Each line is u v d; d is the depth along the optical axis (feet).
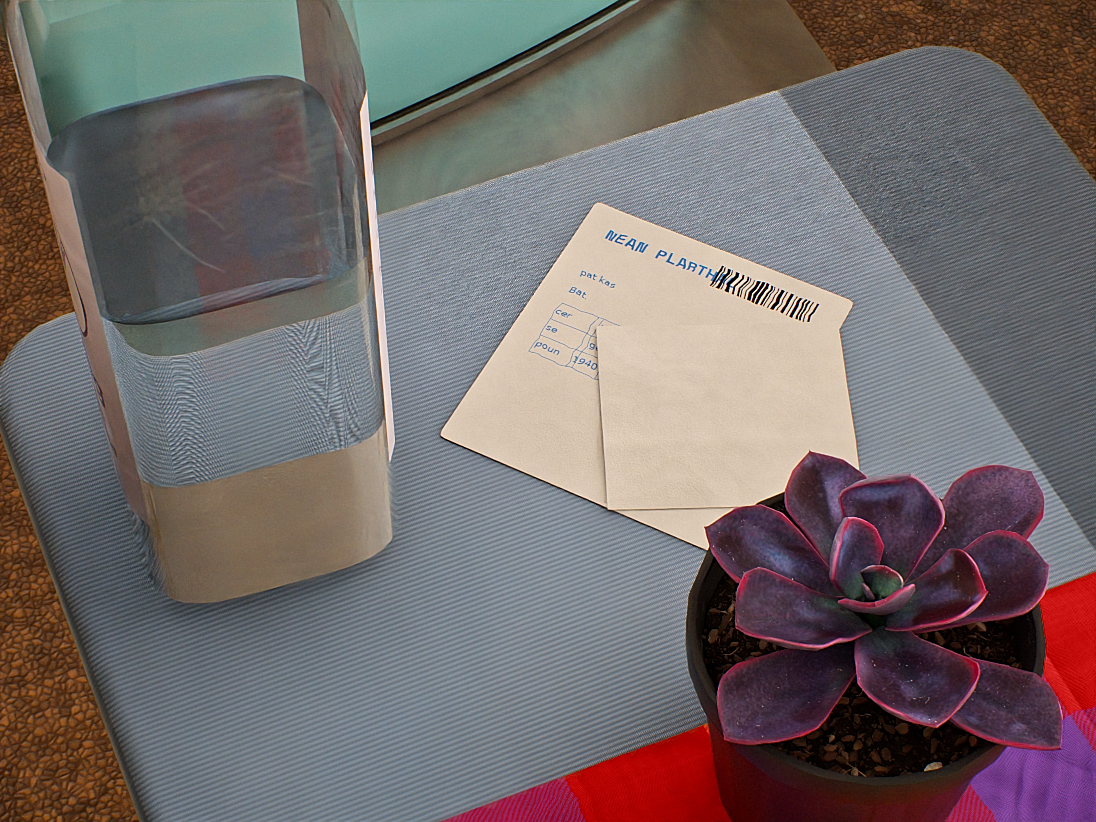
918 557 1.853
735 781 1.941
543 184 2.519
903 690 1.784
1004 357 2.376
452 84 2.630
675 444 2.300
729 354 2.371
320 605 2.190
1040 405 2.338
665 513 2.253
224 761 2.088
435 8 2.540
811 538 1.893
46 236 6.299
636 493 2.265
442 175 2.589
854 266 2.450
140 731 2.106
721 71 2.691
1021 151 2.553
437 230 2.478
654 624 2.179
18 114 6.580
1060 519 2.253
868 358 2.374
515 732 2.108
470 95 2.640
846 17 6.837
